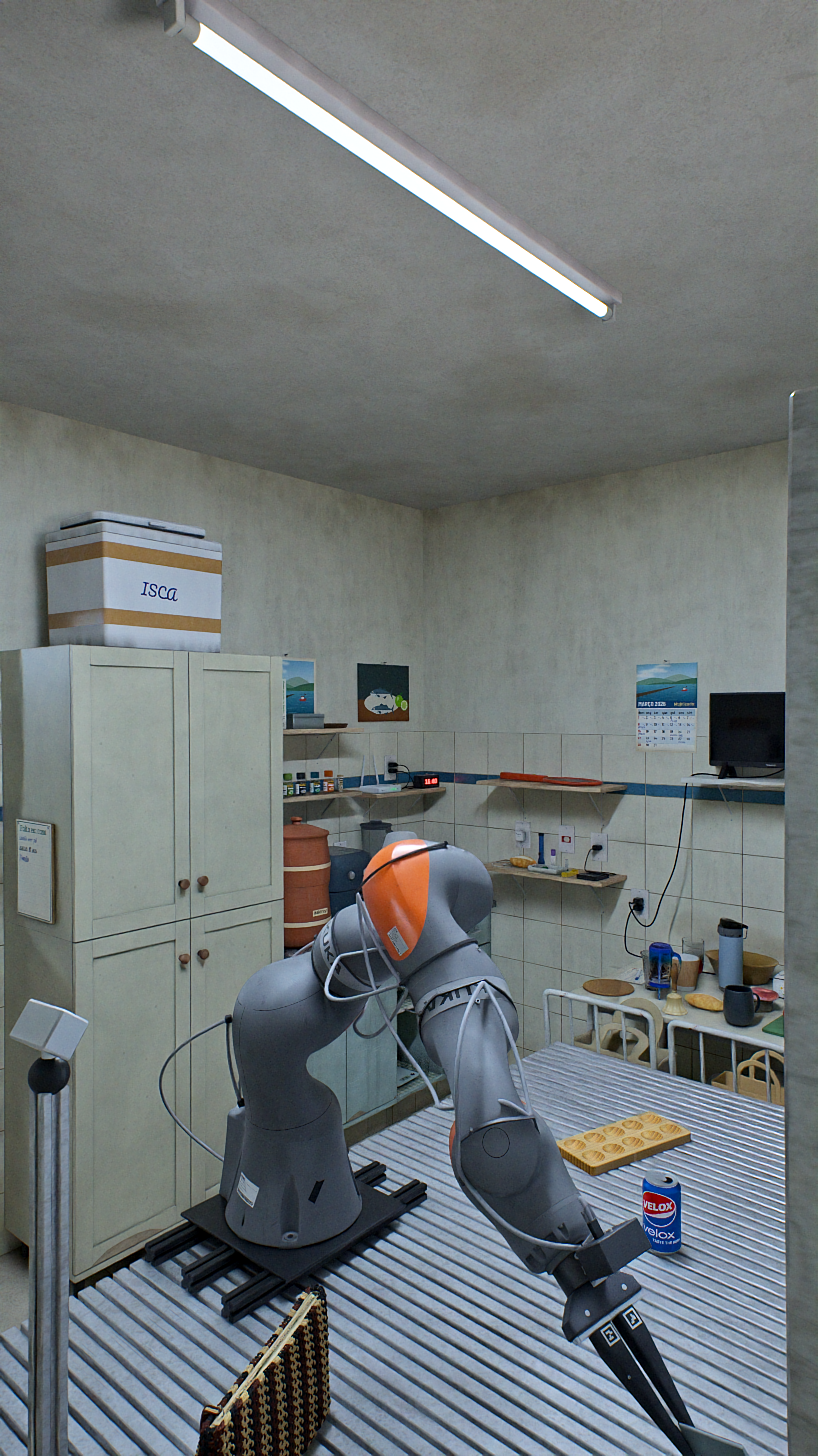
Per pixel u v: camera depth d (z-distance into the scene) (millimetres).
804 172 1694
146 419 3088
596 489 3858
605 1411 1217
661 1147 1907
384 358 2552
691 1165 1855
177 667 2889
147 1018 2835
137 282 2107
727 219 1848
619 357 2554
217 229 1876
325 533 3990
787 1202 264
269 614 3754
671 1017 2932
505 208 1793
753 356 2557
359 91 1466
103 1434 1184
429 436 3276
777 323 2342
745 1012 2829
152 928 2834
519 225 1831
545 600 4034
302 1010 1539
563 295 2173
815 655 255
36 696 2763
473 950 1260
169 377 2700
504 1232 1078
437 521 4433
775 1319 1400
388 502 4298
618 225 1865
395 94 1473
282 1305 1426
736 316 2298
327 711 4013
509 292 2155
